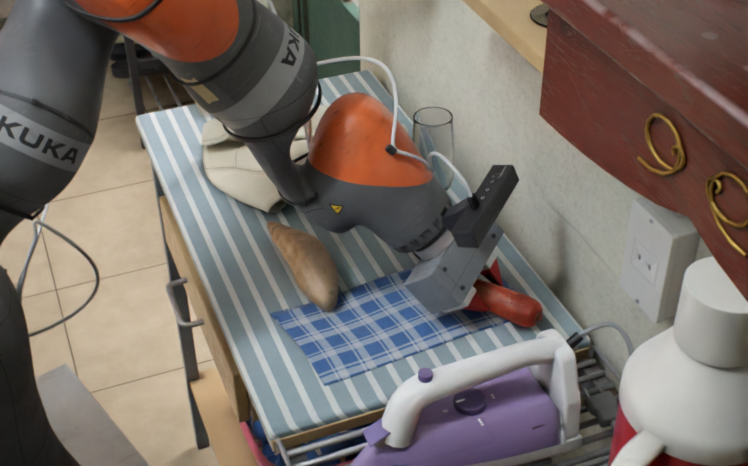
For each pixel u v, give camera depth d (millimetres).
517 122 1481
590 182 1327
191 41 1098
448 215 1328
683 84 467
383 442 1187
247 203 1600
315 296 1410
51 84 1081
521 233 1552
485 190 1295
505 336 1386
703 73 463
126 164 3213
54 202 3060
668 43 486
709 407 884
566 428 1231
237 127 1223
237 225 1585
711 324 856
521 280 1476
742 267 478
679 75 469
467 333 1390
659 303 1169
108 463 1442
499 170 1315
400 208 1315
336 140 1286
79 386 1558
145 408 2415
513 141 1507
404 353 1361
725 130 447
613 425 1279
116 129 3374
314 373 1336
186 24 1080
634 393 926
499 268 1498
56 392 1549
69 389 1553
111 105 3493
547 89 612
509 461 1224
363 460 1201
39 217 3003
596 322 1398
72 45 1124
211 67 1138
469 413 1205
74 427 1494
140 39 1092
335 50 2876
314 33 3026
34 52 1092
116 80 3626
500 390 1239
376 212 1316
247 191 1596
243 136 1241
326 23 2896
